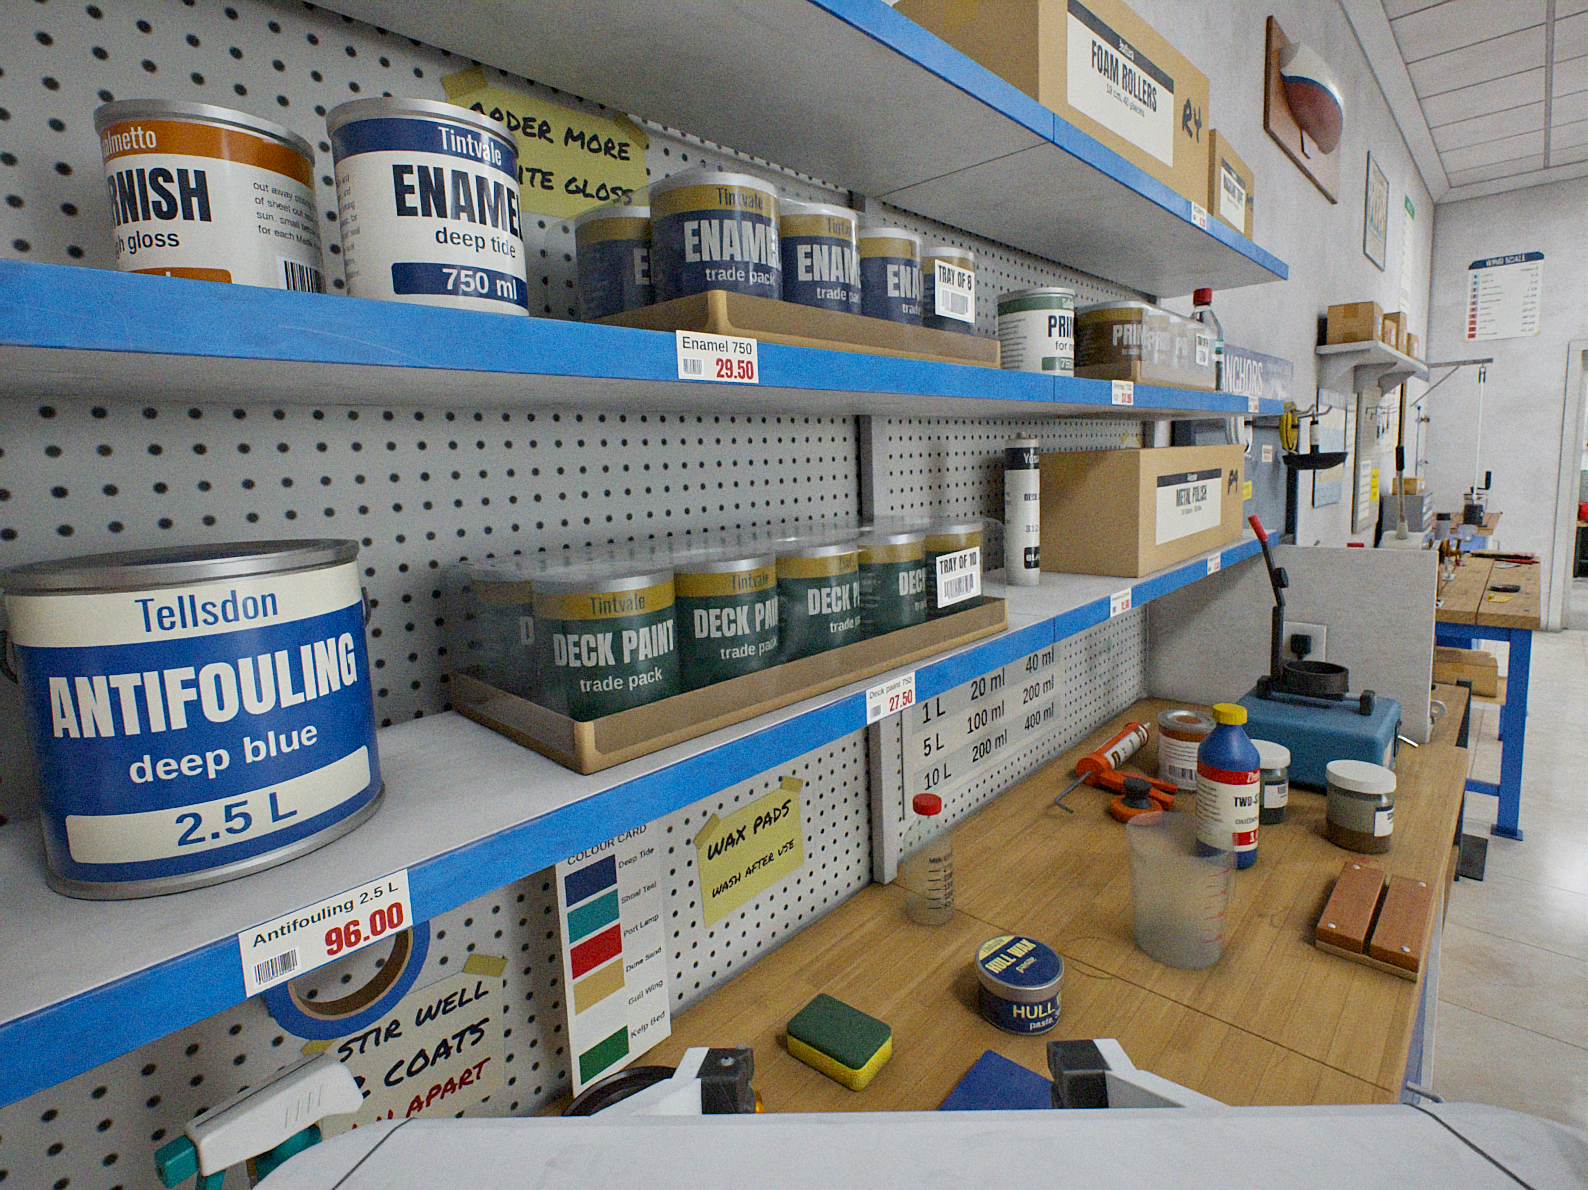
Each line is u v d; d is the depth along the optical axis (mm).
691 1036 852
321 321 354
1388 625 1595
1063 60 934
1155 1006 870
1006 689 1418
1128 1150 114
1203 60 2037
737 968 969
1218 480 1460
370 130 425
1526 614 2856
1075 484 1217
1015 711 1448
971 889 1116
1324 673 1484
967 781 1335
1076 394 934
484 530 700
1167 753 1422
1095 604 1008
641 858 764
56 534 497
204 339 324
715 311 544
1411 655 1575
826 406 826
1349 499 4002
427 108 427
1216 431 2214
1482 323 5969
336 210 601
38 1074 299
